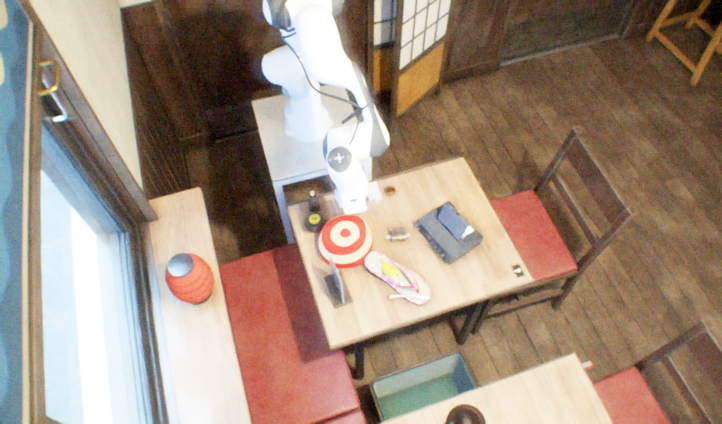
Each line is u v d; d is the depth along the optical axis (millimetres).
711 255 2527
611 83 3166
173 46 2384
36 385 614
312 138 1981
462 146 2916
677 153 2881
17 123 791
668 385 2195
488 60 3146
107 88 1559
